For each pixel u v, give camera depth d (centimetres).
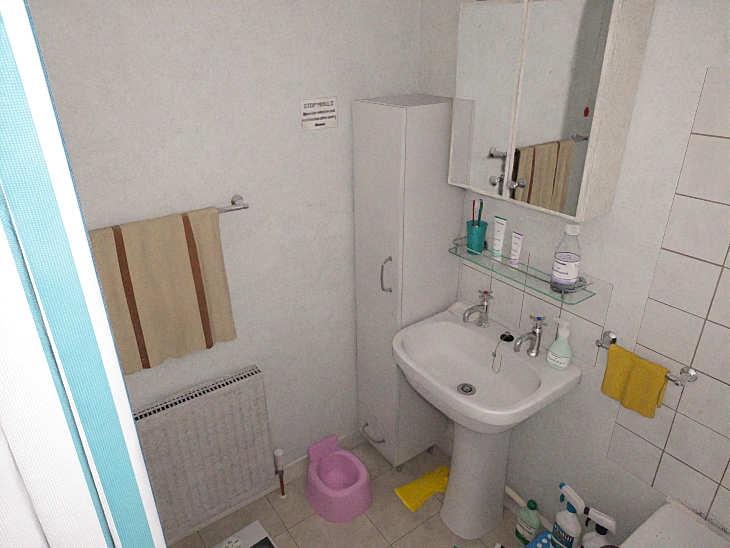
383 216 177.8
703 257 125.1
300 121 169.2
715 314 126.2
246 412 185.7
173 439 171.2
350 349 220.4
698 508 142.9
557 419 178.0
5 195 32.9
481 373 182.2
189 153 151.5
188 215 149.3
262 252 177.9
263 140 163.8
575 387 168.0
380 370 207.4
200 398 171.9
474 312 195.6
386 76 183.0
